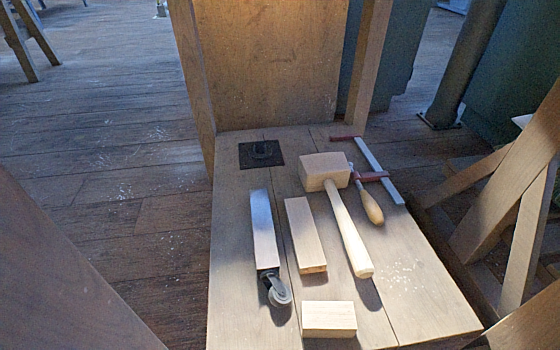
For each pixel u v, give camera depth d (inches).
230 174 27.55
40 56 80.55
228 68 36.19
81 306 5.58
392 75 48.29
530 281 20.13
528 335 13.79
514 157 19.98
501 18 40.02
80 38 94.82
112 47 86.19
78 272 5.61
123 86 63.08
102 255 29.39
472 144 44.65
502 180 21.16
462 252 26.18
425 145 44.49
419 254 20.47
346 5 33.31
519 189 19.84
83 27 106.93
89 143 45.56
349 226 20.52
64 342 4.99
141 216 33.54
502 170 21.07
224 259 20.32
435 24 106.46
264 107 40.80
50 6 143.82
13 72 70.89
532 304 13.45
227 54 35.00
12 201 4.23
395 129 48.16
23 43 61.82
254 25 33.24
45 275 4.73
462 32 39.98
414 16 42.16
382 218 21.93
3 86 64.05
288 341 16.12
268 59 36.23
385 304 17.69
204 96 29.25
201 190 36.96
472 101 46.96
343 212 21.64
